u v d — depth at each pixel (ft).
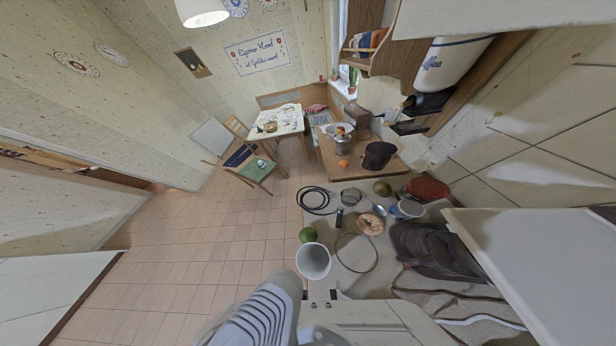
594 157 0.671
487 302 0.954
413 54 1.297
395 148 1.774
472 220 0.600
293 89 7.161
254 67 6.252
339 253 1.355
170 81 6.360
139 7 4.533
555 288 0.426
